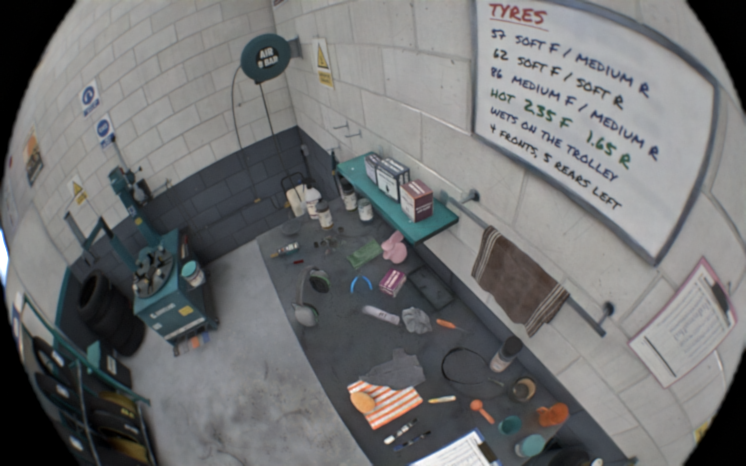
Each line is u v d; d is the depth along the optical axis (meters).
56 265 1.117
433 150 0.866
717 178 0.134
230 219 2.544
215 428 1.415
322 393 1.682
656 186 0.279
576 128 0.398
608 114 0.319
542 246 0.624
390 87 0.892
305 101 1.851
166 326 1.703
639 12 0.137
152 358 1.799
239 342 1.986
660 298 0.318
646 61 0.189
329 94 1.398
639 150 0.289
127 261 1.737
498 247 0.660
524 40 0.388
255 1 1.449
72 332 1.079
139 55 1.126
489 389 0.839
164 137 1.706
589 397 0.575
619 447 0.413
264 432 1.445
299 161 2.631
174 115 1.662
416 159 0.986
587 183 0.429
